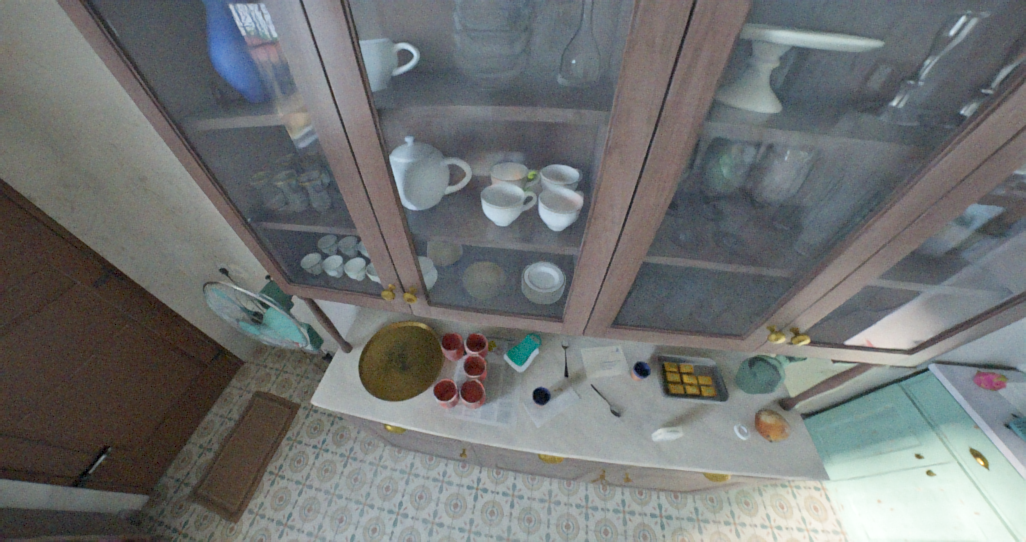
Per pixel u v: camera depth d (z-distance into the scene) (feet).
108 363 3.942
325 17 0.941
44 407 3.233
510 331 3.658
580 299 1.860
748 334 1.852
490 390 3.122
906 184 0.974
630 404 2.928
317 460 5.057
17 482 2.952
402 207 1.588
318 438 5.346
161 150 2.841
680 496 4.451
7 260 2.866
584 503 4.505
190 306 5.185
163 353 4.749
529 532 4.256
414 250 1.820
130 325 4.238
